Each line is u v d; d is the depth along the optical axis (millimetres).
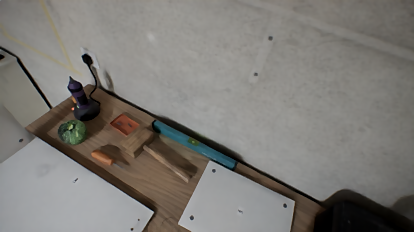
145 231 677
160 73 772
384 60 416
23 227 627
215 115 783
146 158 837
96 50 870
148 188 764
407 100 444
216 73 645
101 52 863
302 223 755
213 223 701
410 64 401
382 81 443
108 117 939
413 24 361
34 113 1582
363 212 625
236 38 536
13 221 633
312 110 570
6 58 1286
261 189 798
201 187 773
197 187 771
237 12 491
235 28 519
